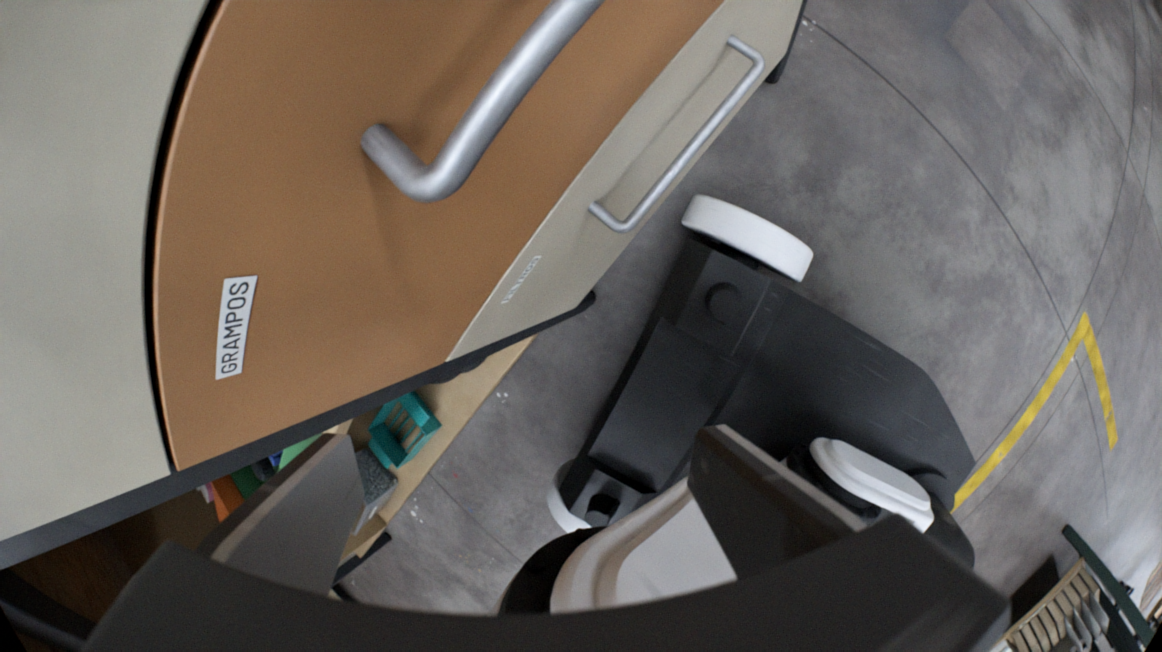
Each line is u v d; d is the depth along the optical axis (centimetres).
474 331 29.3
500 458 83.7
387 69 8.2
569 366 75.0
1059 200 34.7
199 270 6.8
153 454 7.2
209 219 6.4
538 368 77.3
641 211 28.3
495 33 10.1
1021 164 38.6
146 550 26.9
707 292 44.4
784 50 40.7
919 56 44.5
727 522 7.3
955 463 37.3
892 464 41.5
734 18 22.0
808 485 5.9
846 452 34.6
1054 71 27.9
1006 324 44.2
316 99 7.1
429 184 8.6
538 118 15.7
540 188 20.9
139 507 7.0
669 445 50.4
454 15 8.4
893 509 27.9
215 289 7.7
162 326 6.3
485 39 10.0
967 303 47.8
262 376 11.6
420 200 9.0
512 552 87.4
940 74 43.4
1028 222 39.7
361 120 8.8
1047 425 38.8
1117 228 24.5
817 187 56.4
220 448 11.0
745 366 46.7
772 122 57.4
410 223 14.1
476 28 9.4
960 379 49.2
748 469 7.0
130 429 5.8
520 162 17.3
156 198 5.0
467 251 19.5
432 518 95.9
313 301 12.0
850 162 53.6
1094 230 29.6
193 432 9.1
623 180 31.3
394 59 8.1
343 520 6.8
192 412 8.7
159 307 5.9
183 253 6.1
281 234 8.9
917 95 46.4
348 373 17.5
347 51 6.8
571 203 26.2
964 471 36.6
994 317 45.3
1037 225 38.6
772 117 57.2
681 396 49.1
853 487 29.6
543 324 50.4
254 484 30.4
